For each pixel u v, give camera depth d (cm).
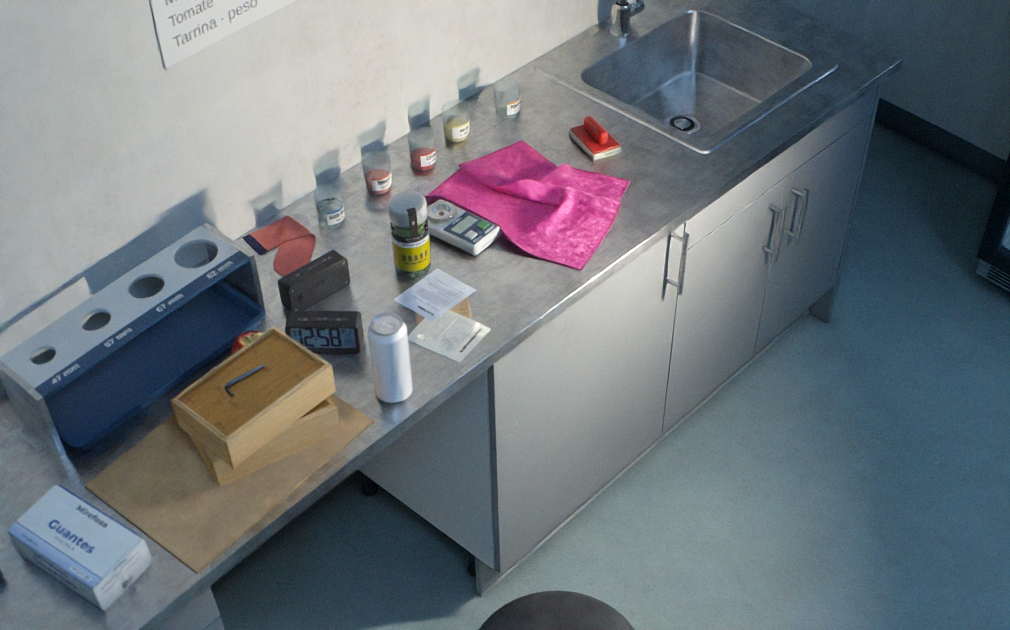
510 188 257.7
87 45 197.5
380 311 239.8
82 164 211.7
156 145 222.0
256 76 230.1
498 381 249.2
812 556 322.7
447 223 250.0
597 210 256.0
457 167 265.2
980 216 401.4
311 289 237.6
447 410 267.5
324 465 218.5
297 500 214.2
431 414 273.4
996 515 331.1
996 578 319.7
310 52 236.6
